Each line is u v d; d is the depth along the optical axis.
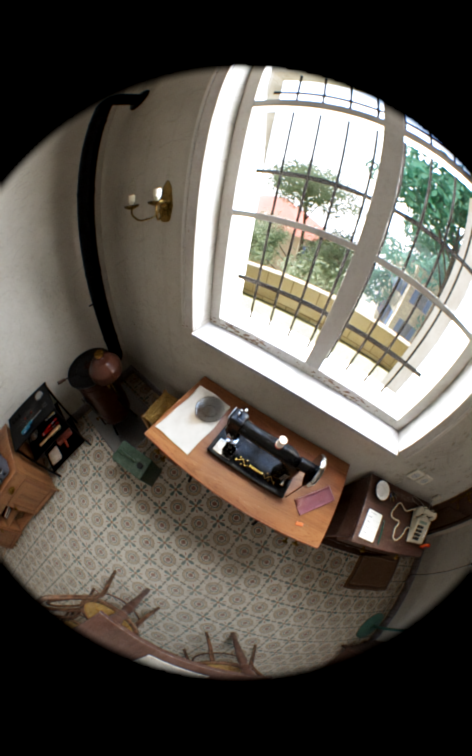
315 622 0.428
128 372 1.824
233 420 0.612
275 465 0.733
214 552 0.947
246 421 0.628
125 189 0.535
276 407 0.880
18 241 0.305
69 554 0.535
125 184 0.512
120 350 1.193
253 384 0.877
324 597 0.636
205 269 0.707
